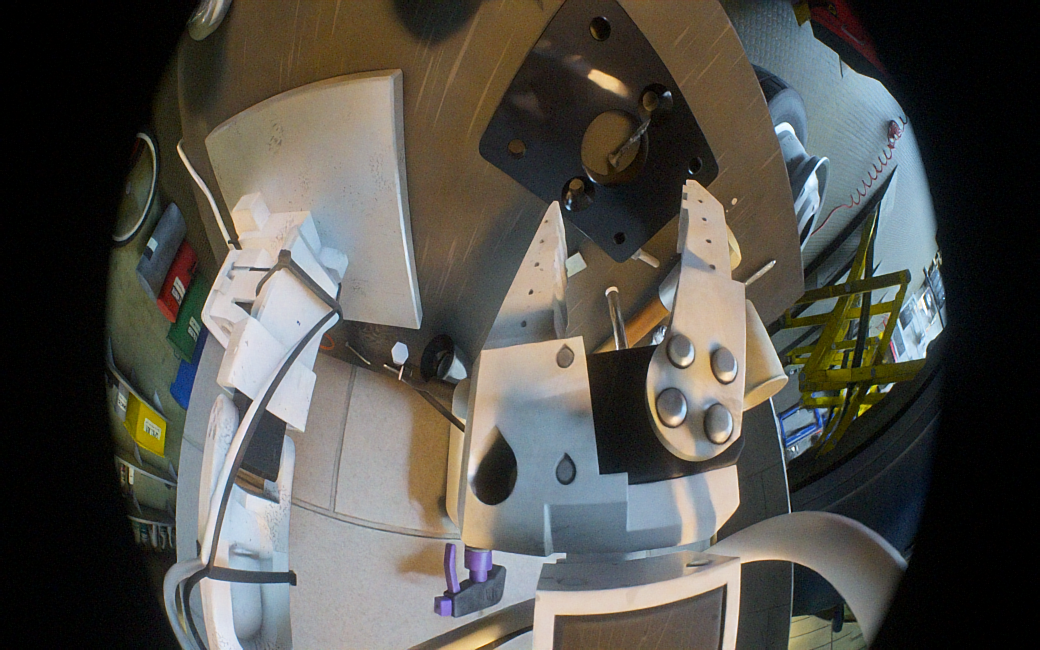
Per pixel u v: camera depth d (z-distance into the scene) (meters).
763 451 0.618
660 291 0.201
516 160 0.126
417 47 0.084
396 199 0.133
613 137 0.125
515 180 0.148
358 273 0.175
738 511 0.642
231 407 0.059
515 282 0.083
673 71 0.089
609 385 0.055
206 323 0.075
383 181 0.123
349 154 0.106
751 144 0.106
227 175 0.077
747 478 0.649
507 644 0.281
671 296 0.190
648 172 0.127
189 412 0.126
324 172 0.109
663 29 0.074
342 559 0.224
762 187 0.126
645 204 0.143
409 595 0.252
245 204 0.093
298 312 0.104
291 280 0.098
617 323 0.198
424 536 0.299
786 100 0.284
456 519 0.250
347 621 0.189
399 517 0.291
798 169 0.327
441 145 0.128
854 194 0.476
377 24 0.069
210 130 0.051
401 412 0.350
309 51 0.064
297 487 0.223
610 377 0.056
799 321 1.312
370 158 0.111
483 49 0.090
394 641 0.210
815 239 0.842
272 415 0.083
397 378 0.359
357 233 0.147
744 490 0.647
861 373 0.588
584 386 0.053
